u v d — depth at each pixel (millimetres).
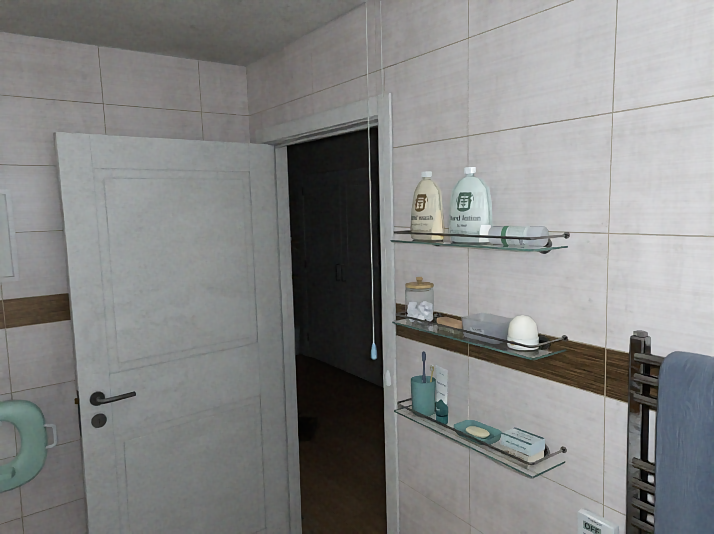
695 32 998
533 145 1293
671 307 1070
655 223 1080
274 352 2502
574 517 1294
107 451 2070
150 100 2301
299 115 2176
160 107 2326
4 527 2125
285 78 2243
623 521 1194
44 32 2010
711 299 1012
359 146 4977
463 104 1461
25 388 2124
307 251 5941
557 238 1261
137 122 2279
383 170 1604
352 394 4887
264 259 2434
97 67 2179
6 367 2083
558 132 1236
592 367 1218
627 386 1156
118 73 2224
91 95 2174
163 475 2215
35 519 2182
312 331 6005
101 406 2044
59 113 2116
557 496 1327
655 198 1076
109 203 2010
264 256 2433
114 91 2220
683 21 1012
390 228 1739
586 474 1256
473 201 1338
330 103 1986
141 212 2084
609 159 1145
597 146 1164
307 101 2116
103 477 2069
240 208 2343
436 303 1615
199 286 2251
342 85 1914
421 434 1726
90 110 2176
